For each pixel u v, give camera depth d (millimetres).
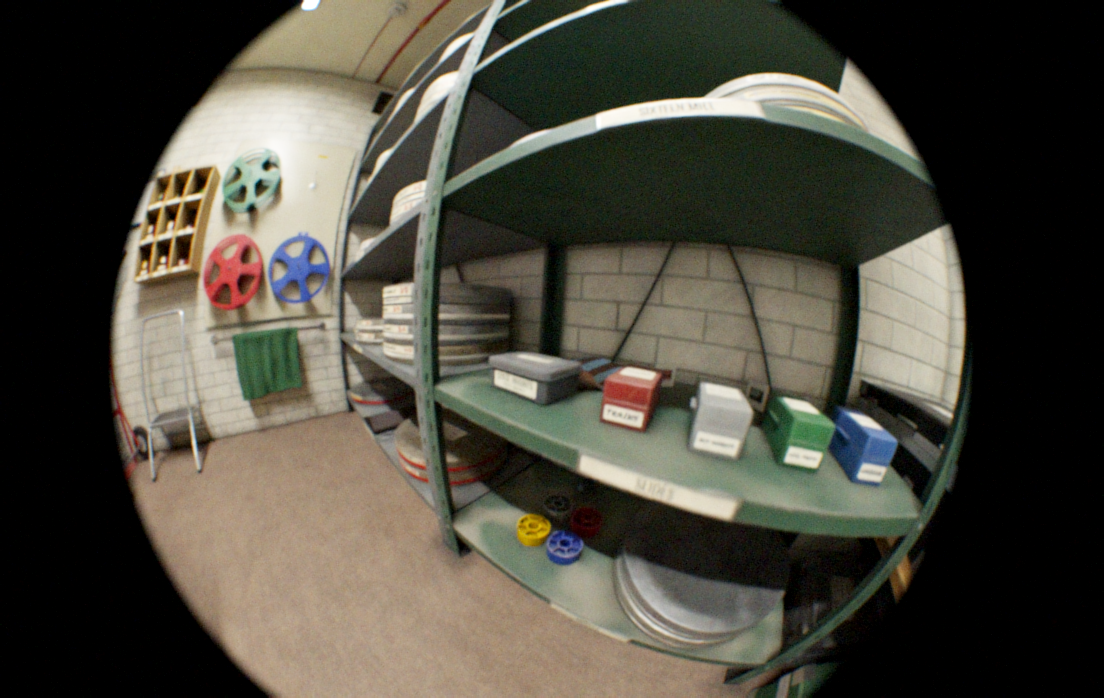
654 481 190
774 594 147
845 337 247
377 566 396
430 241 381
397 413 913
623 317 604
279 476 537
